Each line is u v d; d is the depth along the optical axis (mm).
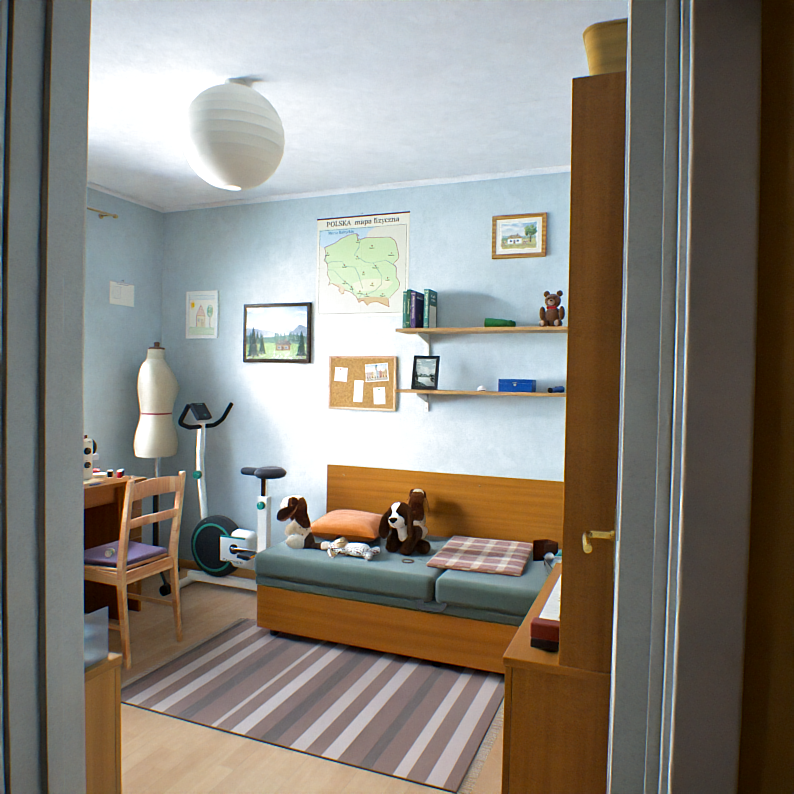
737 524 496
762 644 501
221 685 2762
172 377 4138
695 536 507
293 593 3229
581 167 1499
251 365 4252
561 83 2499
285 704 2613
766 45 493
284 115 2863
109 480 3485
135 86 2584
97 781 1434
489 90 2576
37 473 862
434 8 2006
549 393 3313
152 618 3525
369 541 3568
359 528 3484
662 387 571
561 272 3497
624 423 653
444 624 2933
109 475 3559
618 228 1471
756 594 502
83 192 919
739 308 493
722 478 499
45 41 851
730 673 498
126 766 2169
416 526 3600
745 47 488
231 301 4305
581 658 1514
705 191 501
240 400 4289
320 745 2321
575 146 1503
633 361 649
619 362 1474
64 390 899
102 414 4059
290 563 3212
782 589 495
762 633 501
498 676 2900
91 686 1416
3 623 826
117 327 4155
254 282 4235
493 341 3643
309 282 4081
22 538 842
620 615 657
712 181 499
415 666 2990
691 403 507
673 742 515
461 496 3706
